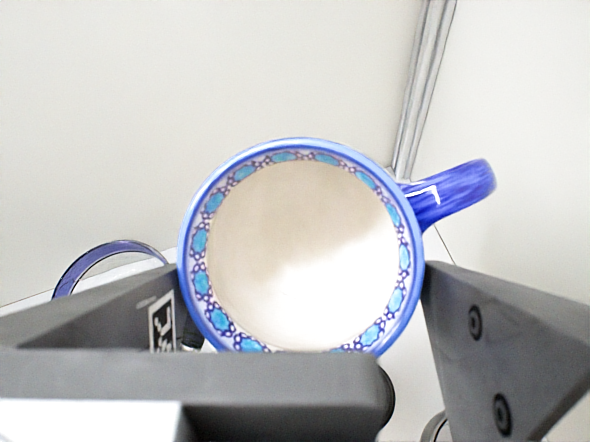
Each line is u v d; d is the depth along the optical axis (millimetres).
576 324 70
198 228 147
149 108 360
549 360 71
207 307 149
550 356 71
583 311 79
